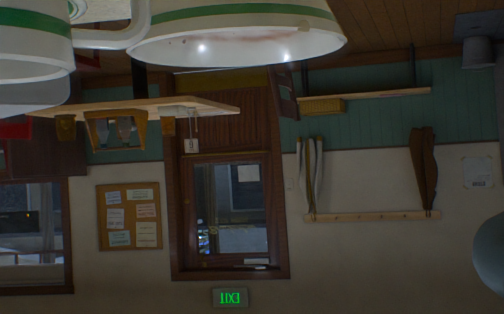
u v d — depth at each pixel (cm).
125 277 665.9
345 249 616.7
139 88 331.5
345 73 619.5
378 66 612.8
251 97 654.8
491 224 10.8
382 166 610.4
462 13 475.6
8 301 694.3
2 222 709.0
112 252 669.7
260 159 651.2
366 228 612.7
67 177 681.9
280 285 630.0
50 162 613.3
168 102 291.0
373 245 611.0
